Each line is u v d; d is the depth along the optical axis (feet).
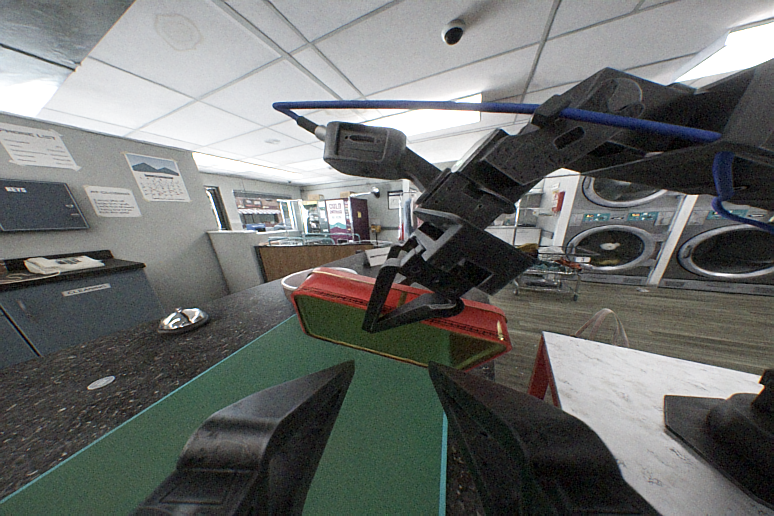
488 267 0.252
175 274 6.134
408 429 0.735
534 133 0.325
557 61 4.514
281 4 3.134
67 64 3.504
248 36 3.662
